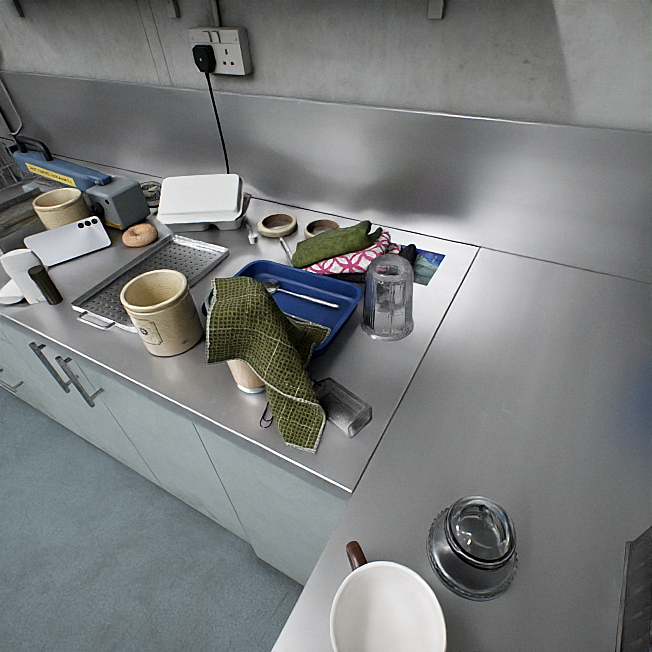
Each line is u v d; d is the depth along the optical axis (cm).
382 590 43.6
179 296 68.2
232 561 131.2
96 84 122.7
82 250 100.5
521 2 66.1
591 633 41.6
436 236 97.9
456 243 95.7
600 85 67.6
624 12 61.2
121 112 124.7
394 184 95.0
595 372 65.9
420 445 58.1
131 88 116.8
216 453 86.7
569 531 48.8
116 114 126.3
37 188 114.6
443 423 60.5
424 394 64.6
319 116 93.8
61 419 154.8
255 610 121.1
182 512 143.7
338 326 72.1
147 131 124.2
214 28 92.5
